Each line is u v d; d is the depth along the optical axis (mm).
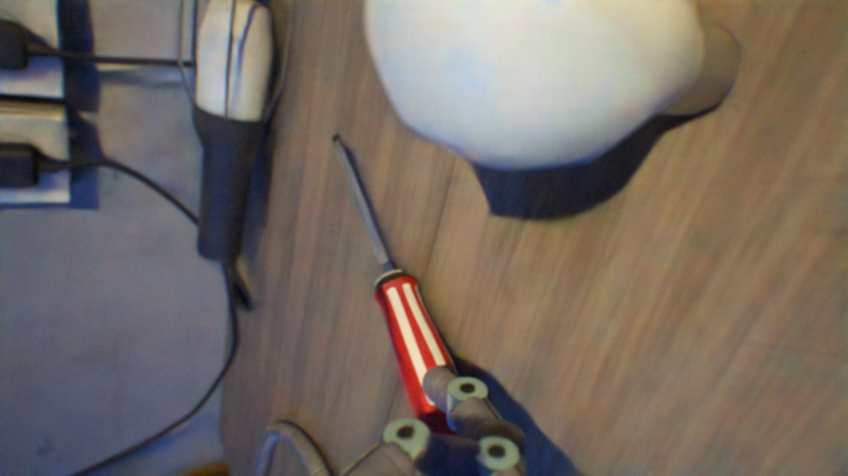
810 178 131
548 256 204
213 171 430
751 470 147
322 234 392
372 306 330
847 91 125
